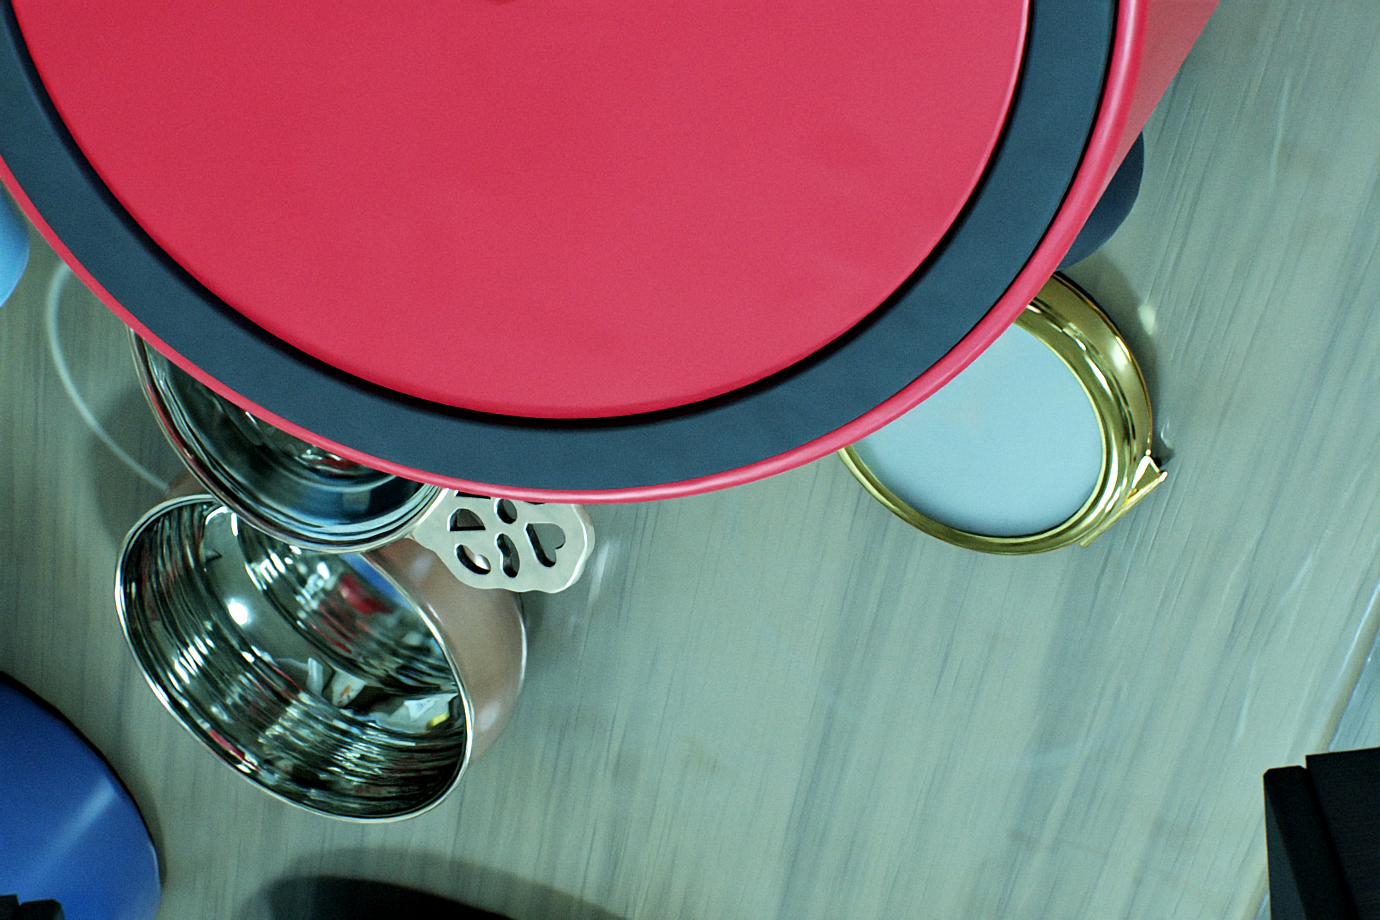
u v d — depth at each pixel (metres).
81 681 0.595
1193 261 0.430
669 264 0.312
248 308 0.325
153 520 0.518
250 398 0.329
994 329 0.308
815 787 0.522
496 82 0.307
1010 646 0.485
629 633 0.521
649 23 0.301
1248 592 0.458
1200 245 0.428
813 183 0.305
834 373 0.312
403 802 0.532
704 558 0.503
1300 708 0.466
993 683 0.491
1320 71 0.404
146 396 0.502
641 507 0.503
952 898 0.523
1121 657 0.476
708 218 0.309
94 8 0.313
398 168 0.314
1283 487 0.445
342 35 0.308
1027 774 0.499
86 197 0.321
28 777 0.590
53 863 0.587
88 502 0.564
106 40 0.314
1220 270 0.429
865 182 0.304
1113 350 0.437
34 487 0.568
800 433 0.316
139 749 0.599
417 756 0.547
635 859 0.553
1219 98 0.413
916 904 0.528
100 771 0.600
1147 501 0.457
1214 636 0.466
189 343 0.327
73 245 0.324
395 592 0.538
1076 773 0.494
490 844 0.568
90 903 0.594
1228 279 0.429
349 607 0.546
